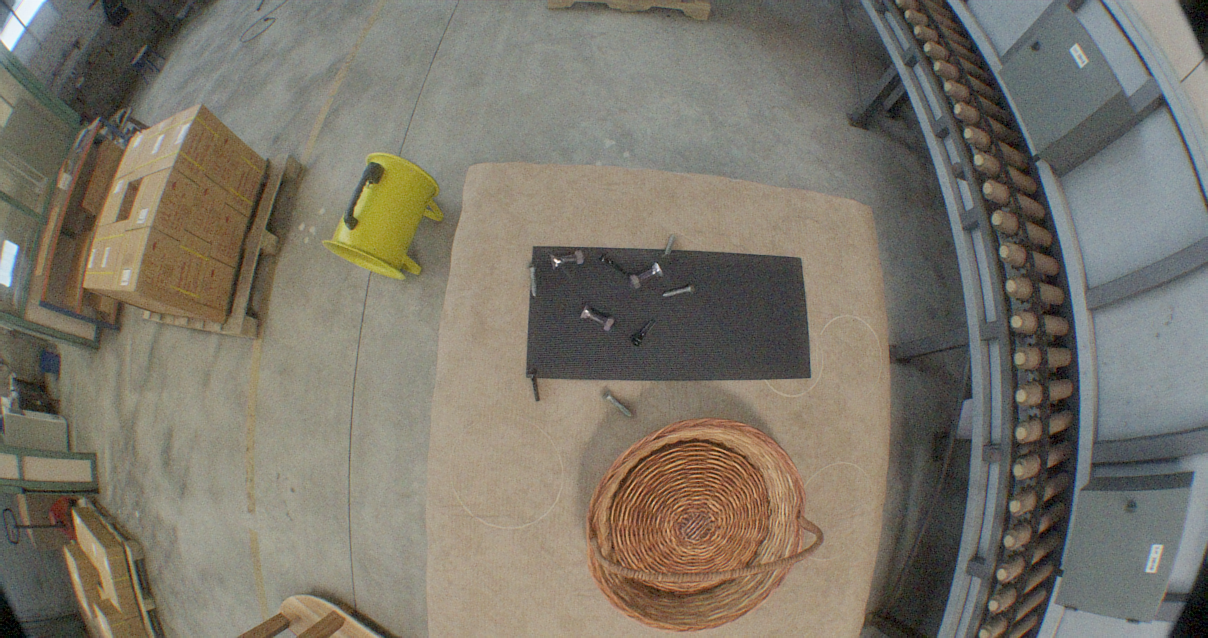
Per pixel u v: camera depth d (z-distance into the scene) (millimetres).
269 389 1531
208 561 1272
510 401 671
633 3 1998
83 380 1419
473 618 577
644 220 748
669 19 2063
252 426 1484
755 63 1997
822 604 584
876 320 715
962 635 765
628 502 607
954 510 1437
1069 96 442
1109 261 487
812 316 714
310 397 1533
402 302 1641
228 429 1470
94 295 1358
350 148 1823
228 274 1469
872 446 657
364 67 1967
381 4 2128
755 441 585
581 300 709
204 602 1189
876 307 722
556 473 645
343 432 1506
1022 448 719
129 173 1002
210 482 1393
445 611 579
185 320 1450
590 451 655
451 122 1852
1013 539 542
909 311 1677
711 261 730
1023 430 612
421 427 1526
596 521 544
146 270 930
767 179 1809
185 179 1088
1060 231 671
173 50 2292
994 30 781
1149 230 298
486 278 718
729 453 629
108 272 880
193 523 1318
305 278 1658
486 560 606
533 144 1822
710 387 682
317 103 1908
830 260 741
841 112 1943
